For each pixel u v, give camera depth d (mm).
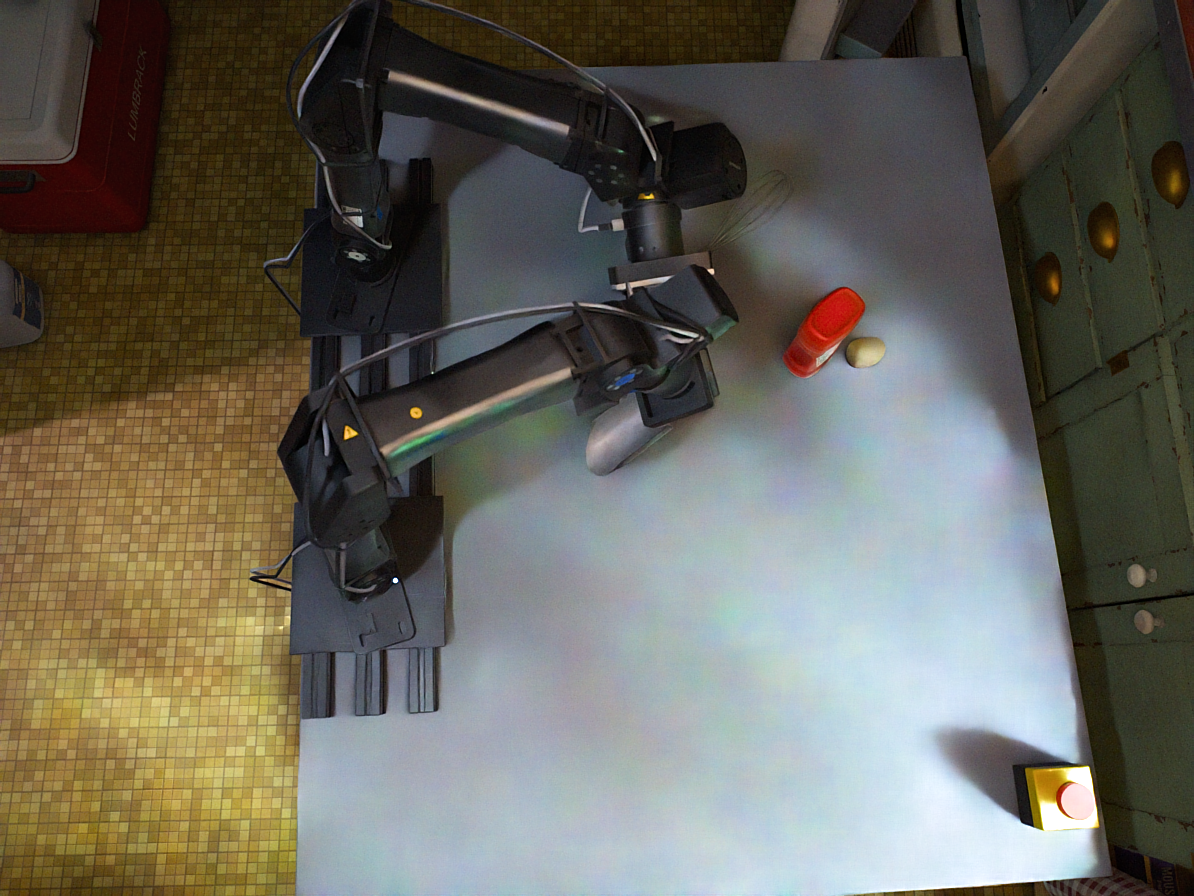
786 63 1296
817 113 1276
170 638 1798
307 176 2062
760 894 1020
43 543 1839
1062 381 1507
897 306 1205
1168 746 1230
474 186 1235
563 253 1213
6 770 1729
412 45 736
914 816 1044
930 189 1250
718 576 1109
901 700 1077
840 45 1683
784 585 1108
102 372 1933
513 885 1016
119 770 1733
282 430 1910
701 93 1280
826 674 1082
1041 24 1700
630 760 1053
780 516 1129
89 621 1802
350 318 1133
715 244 1193
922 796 1050
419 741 1053
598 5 2196
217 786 1730
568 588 1101
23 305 1880
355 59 777
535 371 681
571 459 1142
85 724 1753
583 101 777
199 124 2089
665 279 869
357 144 799
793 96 1282
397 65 727
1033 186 1594
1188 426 1200
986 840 1039
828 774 1054
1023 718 1074
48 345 1946
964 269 1220
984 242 1231
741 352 1183
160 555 1838
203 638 1799
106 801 1719
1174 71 1142
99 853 1696
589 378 702
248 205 2040
